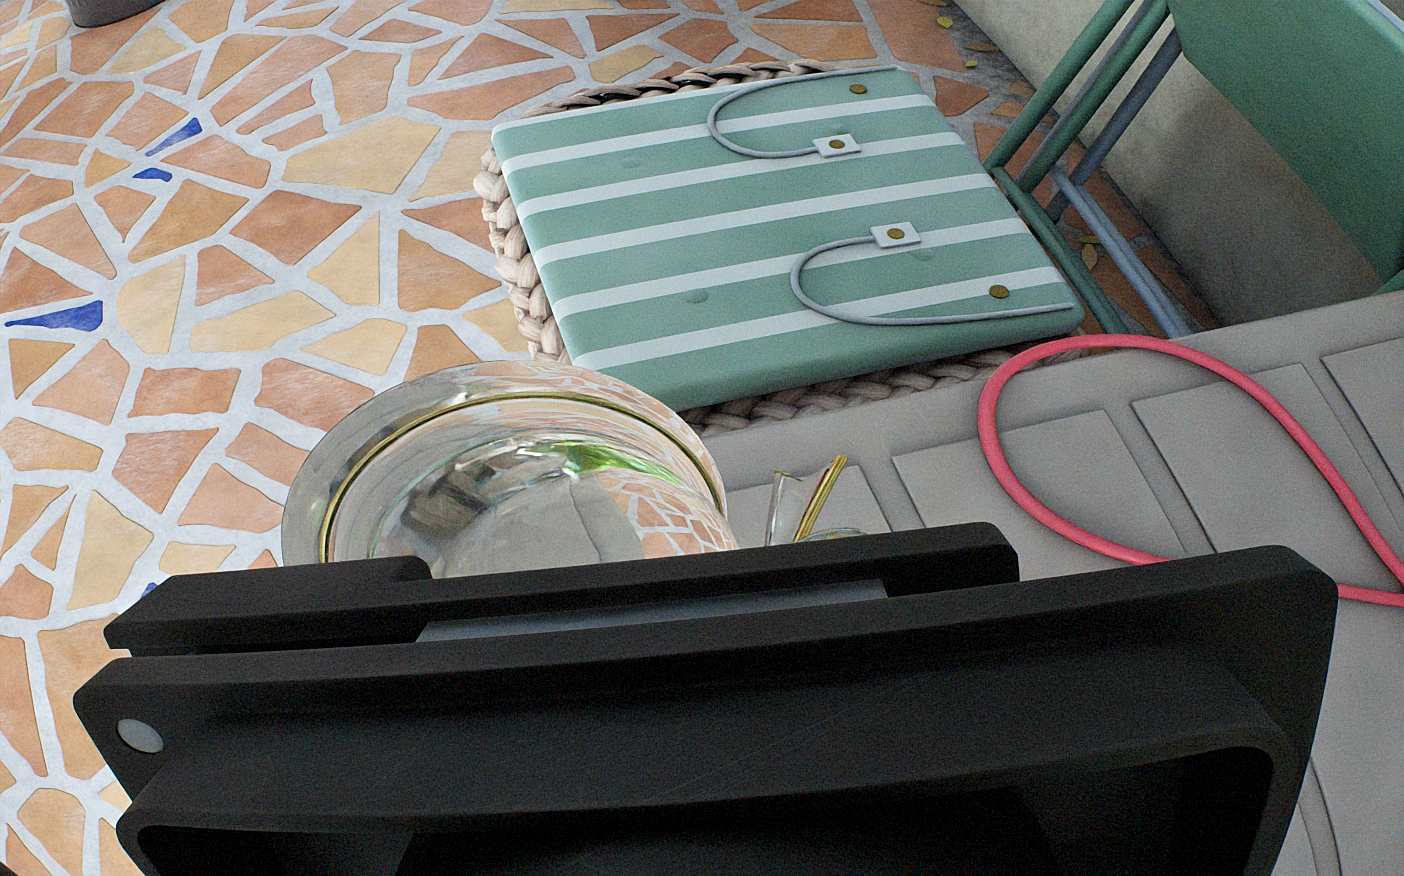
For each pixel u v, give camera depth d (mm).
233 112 1283
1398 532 408
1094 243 1167
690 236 678
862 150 718
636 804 66
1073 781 85
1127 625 80
